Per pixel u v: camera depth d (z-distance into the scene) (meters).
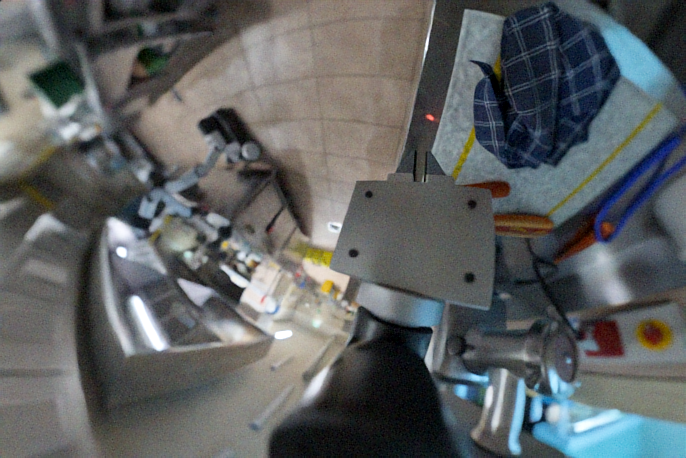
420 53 0.417
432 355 0.230
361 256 0.095
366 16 0.334
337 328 7.783
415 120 0.163
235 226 1.189
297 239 2.466
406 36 0.370
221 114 0.944
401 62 0.488
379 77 0.594
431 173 0.108
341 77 0.650
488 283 0.058
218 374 1.044
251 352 1.655
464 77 0.092
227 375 1.415
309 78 0.692
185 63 0.566
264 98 0.871
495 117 0.094
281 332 5.026
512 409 0.074
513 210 0.183
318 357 3.132
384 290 0.078
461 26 0.053
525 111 0.069
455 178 0.202
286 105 0.899
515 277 0.321
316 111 0.894
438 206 0.085
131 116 0.970
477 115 0.112
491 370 0.134
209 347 0.957
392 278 0.083
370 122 0.855
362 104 0.766
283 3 0.299
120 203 2.232
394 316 0.069
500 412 0.082
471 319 0.233
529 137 0.093
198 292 2.380
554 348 0.065
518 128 0.090
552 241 0.172
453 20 0.052
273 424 0.977
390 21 0.330
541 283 0.165
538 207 0.149
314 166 1.379
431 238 0.080
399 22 0.323
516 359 0.103
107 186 1.711
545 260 0.213
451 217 0.079
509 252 0.263
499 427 0.068
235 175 1.500
